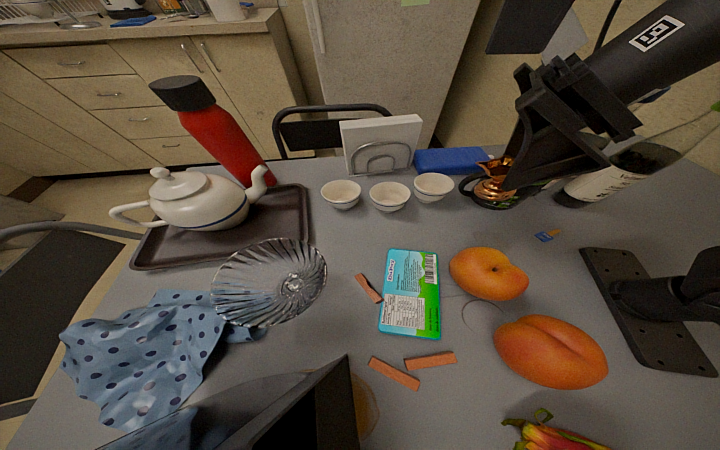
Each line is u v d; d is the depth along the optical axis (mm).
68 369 223
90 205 1381
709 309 178
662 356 220
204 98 250
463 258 244
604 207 367
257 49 890
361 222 359
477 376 222
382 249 324
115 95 986
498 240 329
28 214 1176
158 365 232
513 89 868
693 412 200
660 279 228
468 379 220
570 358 172
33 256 342
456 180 423
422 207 378
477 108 1112
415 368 218
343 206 343
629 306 245
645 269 293
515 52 108
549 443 170
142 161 1406
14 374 298
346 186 371
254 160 349
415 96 1062
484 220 355
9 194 1333
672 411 201
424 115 1173
